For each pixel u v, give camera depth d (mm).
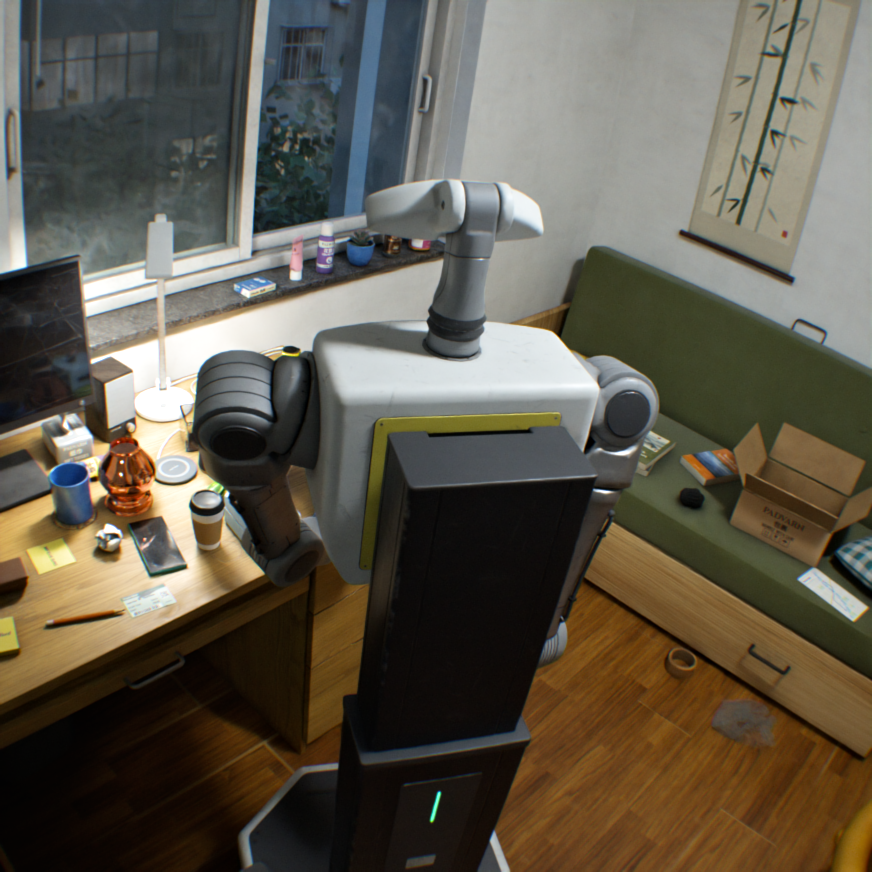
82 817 1708
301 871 1456
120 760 1872
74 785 1779
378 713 958
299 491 1703
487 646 938
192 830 1744
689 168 2812
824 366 2515
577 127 2809
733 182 2704
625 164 2990
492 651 946
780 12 2358
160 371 1880
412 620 879
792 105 2453
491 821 1161
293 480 1732
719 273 2867
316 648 1767
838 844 1479
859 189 2396
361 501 923
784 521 2244
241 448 926
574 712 2223
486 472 814
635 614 2600
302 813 1575
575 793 1984
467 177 2506
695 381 2838
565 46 2545
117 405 1720
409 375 887
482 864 1522
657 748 2134
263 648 1921
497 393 895
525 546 863
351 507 924
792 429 2432
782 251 2660
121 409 1735
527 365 944
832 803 1985
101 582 1391
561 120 2721
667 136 2828
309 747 2013
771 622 2219
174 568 1446
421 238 922
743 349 2699
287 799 1599
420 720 986
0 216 1484
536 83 2530
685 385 2866
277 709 1988
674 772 2064
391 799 1050
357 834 1084
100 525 1518
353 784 1050
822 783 2046
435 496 792
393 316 2559
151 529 1520
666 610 2481
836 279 2556
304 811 1580
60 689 1288
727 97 2606
